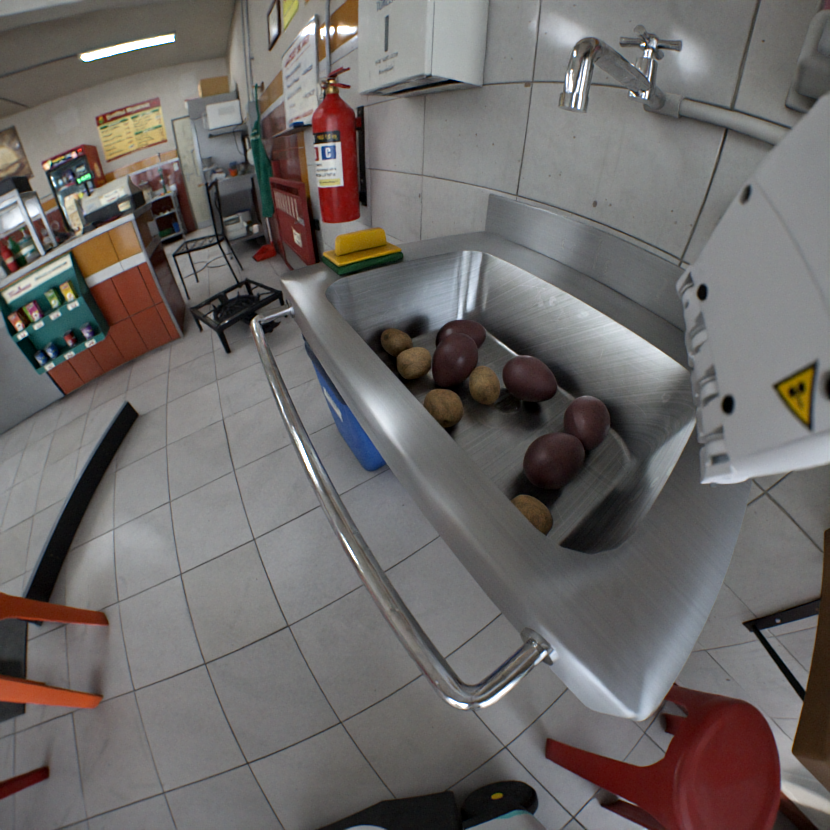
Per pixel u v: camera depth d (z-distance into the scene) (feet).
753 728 0.576
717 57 0.418
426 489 0.557
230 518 3.032
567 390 1.353
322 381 3.152
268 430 4.019
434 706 1.865
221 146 8.537
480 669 2.118
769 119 0.410
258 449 3.776
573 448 0.917
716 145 0.619
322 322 0.936
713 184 0.709
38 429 3.385
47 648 1.218
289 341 5.556
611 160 1.007
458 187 1.861
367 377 0.756
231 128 6.389
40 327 2.930
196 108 6.889
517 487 1.017
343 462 3.737
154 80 7.046
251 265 8.628
